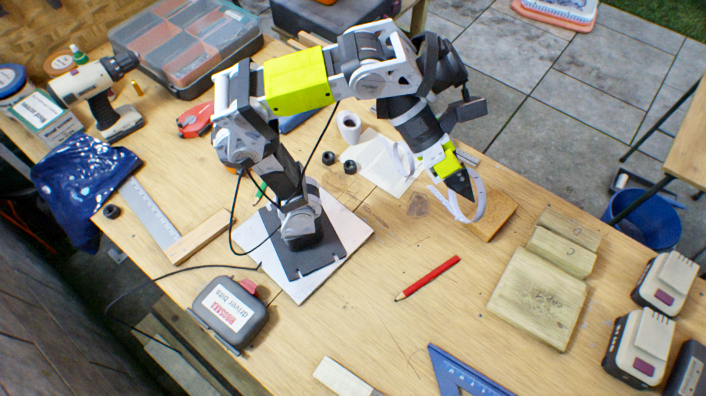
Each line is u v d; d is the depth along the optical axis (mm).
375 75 463
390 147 975
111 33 1186
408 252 834
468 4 2705
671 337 668
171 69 1049
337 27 1628
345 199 901
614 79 2328
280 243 825
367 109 1041
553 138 2095
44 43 1056
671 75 2348
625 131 2121
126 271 1722
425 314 767
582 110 2199
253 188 917
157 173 940
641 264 817
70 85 838
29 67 1058
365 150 971
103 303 1647
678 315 762
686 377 661
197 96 1069
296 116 982
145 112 1040
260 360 725
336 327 755
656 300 736
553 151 2051
